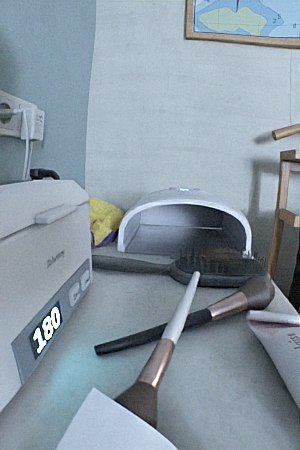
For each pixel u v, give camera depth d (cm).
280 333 12.2
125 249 33.2
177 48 69.4
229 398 10.2
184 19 66.7
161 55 70.4
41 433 8.4
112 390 10.6
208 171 77.7
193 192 37.4
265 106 71.3
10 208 9.8
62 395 9.9
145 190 80.7
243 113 72.6
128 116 75.9
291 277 83.1
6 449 8.1
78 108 68.2
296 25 63.4
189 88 72.4
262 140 74.0
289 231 79.5
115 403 7.9
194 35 66.0
